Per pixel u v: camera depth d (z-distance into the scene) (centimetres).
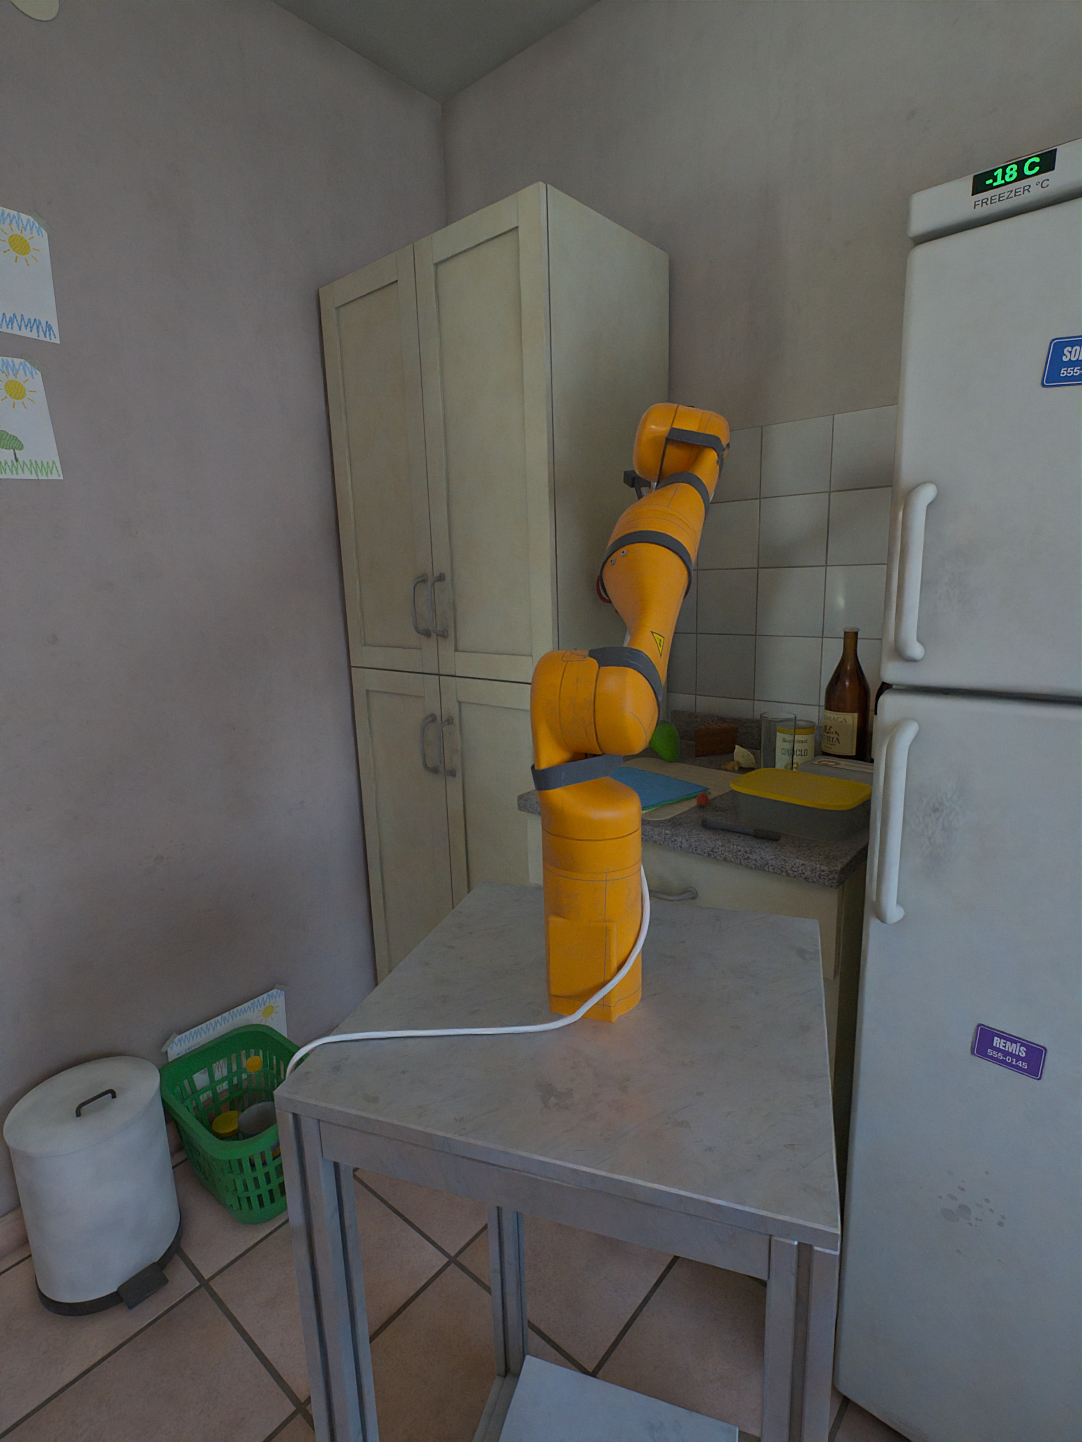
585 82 169.4
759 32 143.7
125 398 147.3
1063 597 75.4
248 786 176.9
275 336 169.6
